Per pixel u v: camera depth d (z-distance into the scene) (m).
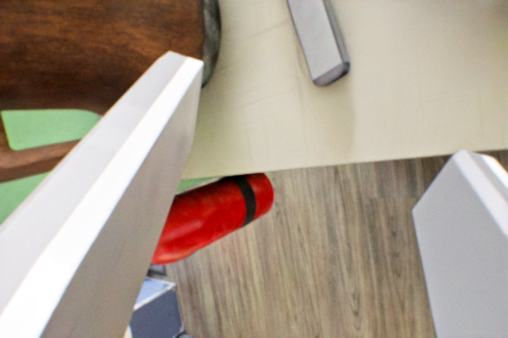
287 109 0.250
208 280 1.854
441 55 0.181
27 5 0.169
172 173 0.064
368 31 0.203
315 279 1.384
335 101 0.225
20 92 0.190
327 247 1.318
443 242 0.071
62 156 0.190
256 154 0.277
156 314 1.951
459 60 0.176
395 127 0.203
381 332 1.235
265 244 1.528
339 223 1.264
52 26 0.180
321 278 1.364
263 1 0.246
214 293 1.840
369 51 0.205
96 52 0.202
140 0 0.207
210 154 0.313
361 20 0.204
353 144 0.222
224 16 0.272
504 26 0.162
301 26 0.219
